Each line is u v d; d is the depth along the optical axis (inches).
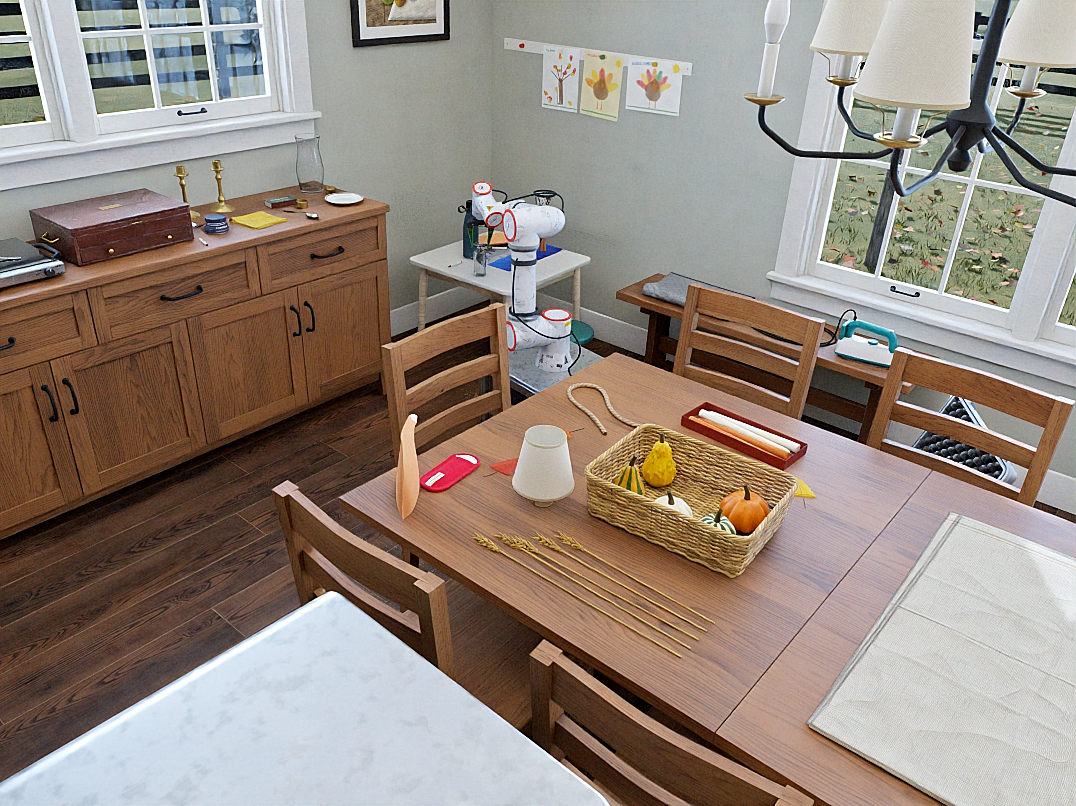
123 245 109.20
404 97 154.98
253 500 121.96
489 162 177.75
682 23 140.40
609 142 157.55
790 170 137.15
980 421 106.28
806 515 72.56
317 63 139.01
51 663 94.13
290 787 38.44
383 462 131.86
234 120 131.48
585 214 166.87
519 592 62.76
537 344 129.07
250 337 124.37
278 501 60.47
